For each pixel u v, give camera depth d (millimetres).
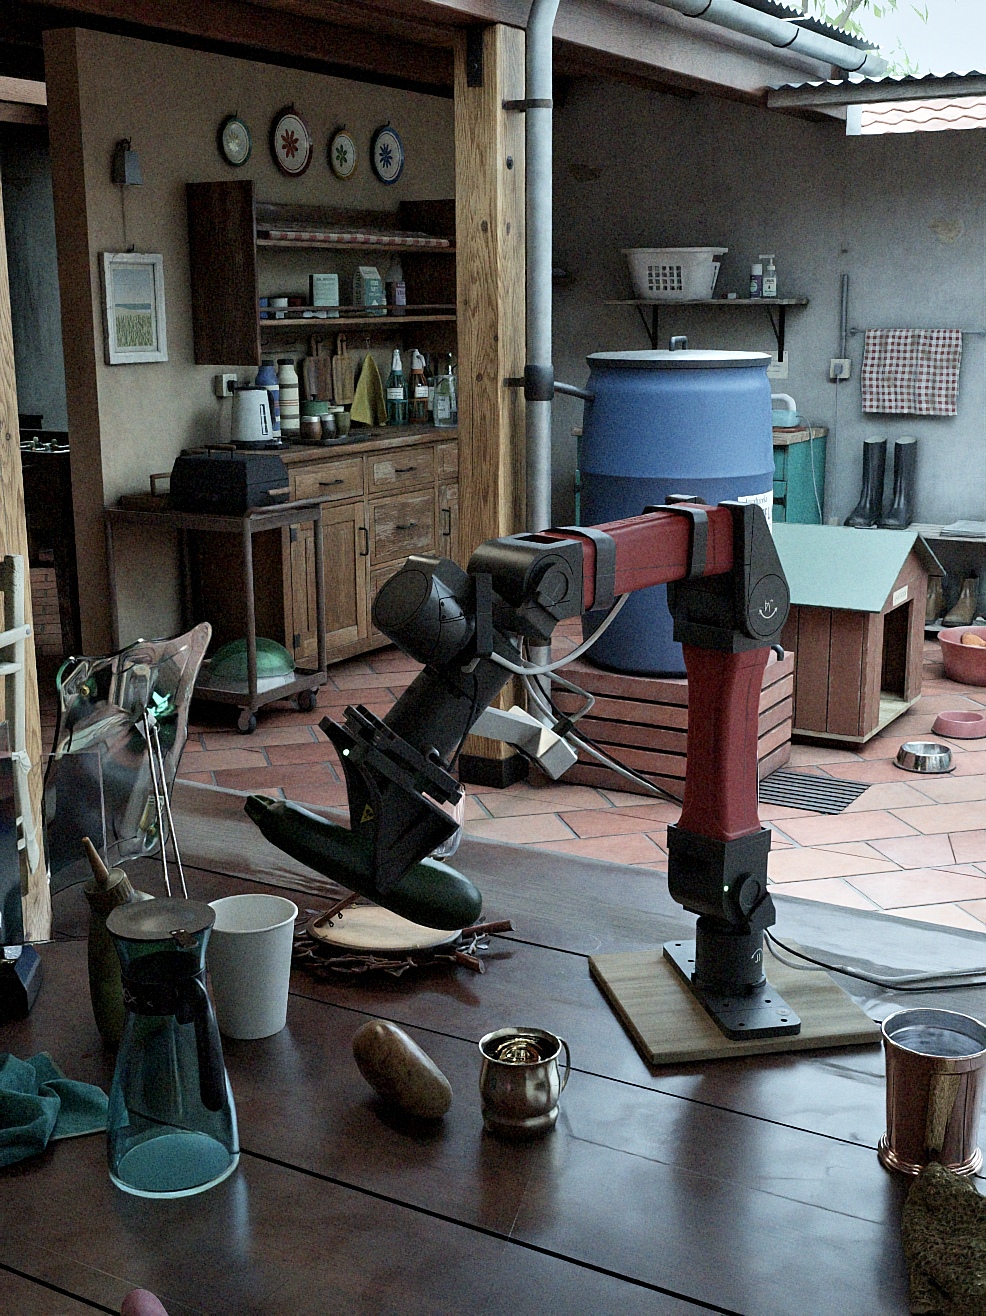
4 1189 1186
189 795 2120
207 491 5305
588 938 1641
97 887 1376
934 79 5633
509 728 1218
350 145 6445
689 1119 1279
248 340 5645
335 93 6346
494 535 4577
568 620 7177
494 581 1205
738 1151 1231
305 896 1762
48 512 5840
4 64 6184
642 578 1282
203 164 5722
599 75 6344
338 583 5970
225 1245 1114
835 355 6965
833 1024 1418
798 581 5092
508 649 1183
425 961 1558
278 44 5566
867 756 5044
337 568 5954
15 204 9245
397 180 6743
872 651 5020
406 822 1183
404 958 1551
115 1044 1414
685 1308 1042
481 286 4441
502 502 4551
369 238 6145
